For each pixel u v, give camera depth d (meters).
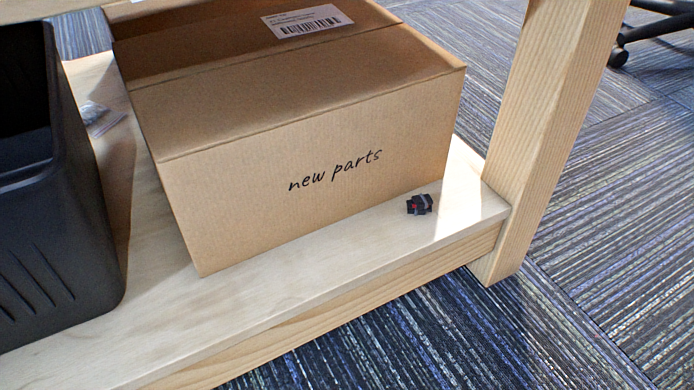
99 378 0.371
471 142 0.862
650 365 0.550
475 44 1.145
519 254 0.610
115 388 0.368
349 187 0.471
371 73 0.433
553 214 0.732
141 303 0.423
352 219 0.501
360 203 0.498
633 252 0.678
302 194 0.441
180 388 0.422
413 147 0.484
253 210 0.421
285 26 0.500
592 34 0.380
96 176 0.499
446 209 0.514
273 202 0.428
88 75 0.712
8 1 0.177
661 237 0.700
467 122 0.907
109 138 0.597
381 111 0.426
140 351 0.389
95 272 0.373
